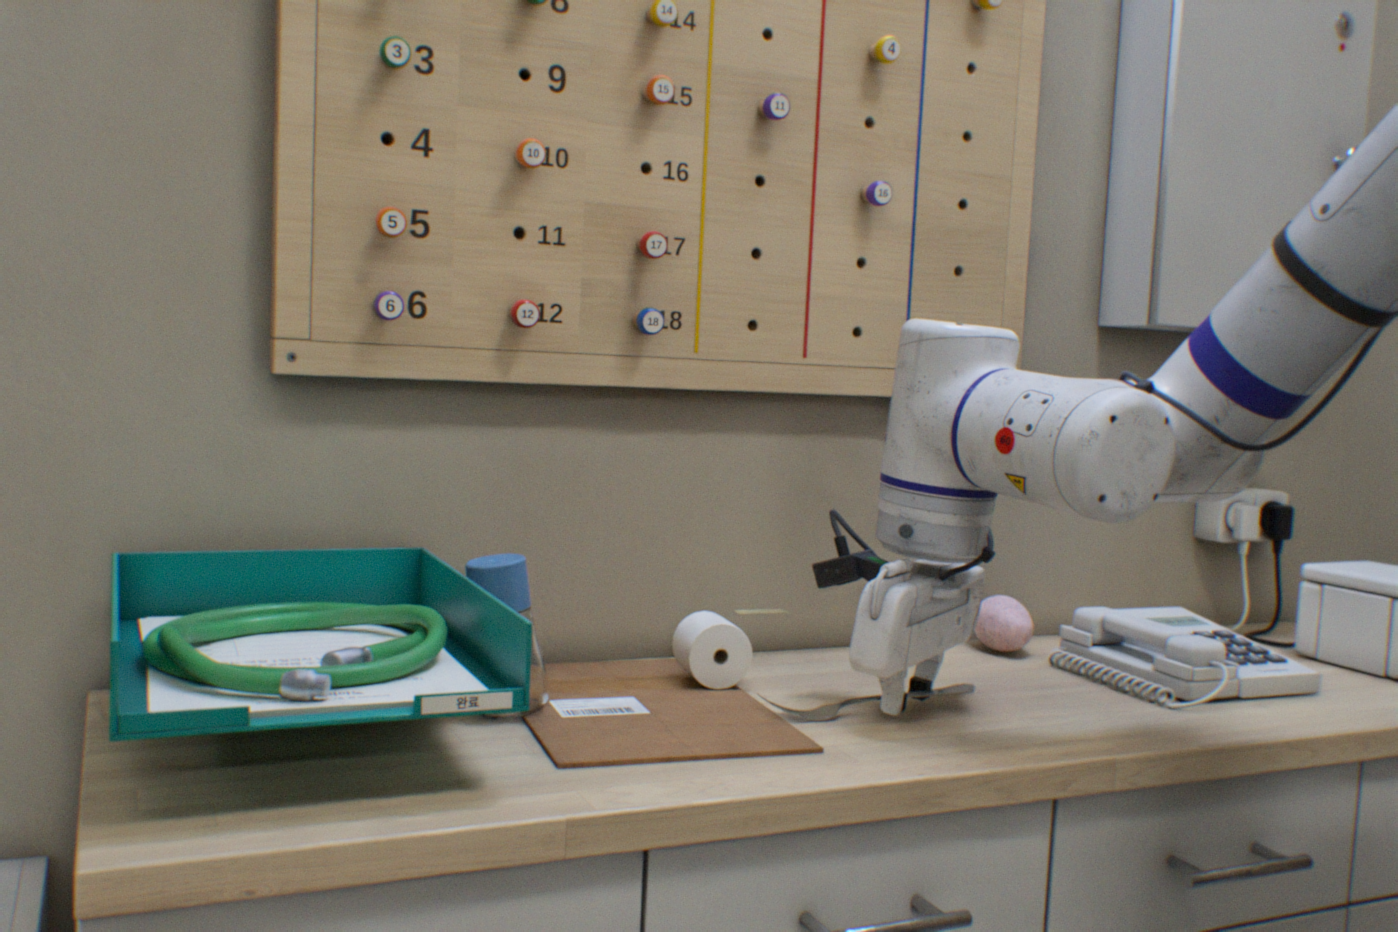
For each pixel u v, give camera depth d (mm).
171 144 1057
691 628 1163
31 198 1019
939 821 967
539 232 1159
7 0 999
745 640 1152
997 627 1355
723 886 895
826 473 1345
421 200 1113
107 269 1046
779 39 1238
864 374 1315
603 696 1109
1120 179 1440
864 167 1291
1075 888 1030
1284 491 1624
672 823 859
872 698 1106
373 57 1085
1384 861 1182
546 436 1215
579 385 1191
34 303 1027
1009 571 1457
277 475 1117
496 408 1192
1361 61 1478
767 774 932
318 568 1106
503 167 1140
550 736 985
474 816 820
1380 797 1171
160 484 1079
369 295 1103
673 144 1204
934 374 1041
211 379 1087
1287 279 919
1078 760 1003
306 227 1076
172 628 880
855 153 1285
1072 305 1456
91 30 1025
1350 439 1664
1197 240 1403
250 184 1085
